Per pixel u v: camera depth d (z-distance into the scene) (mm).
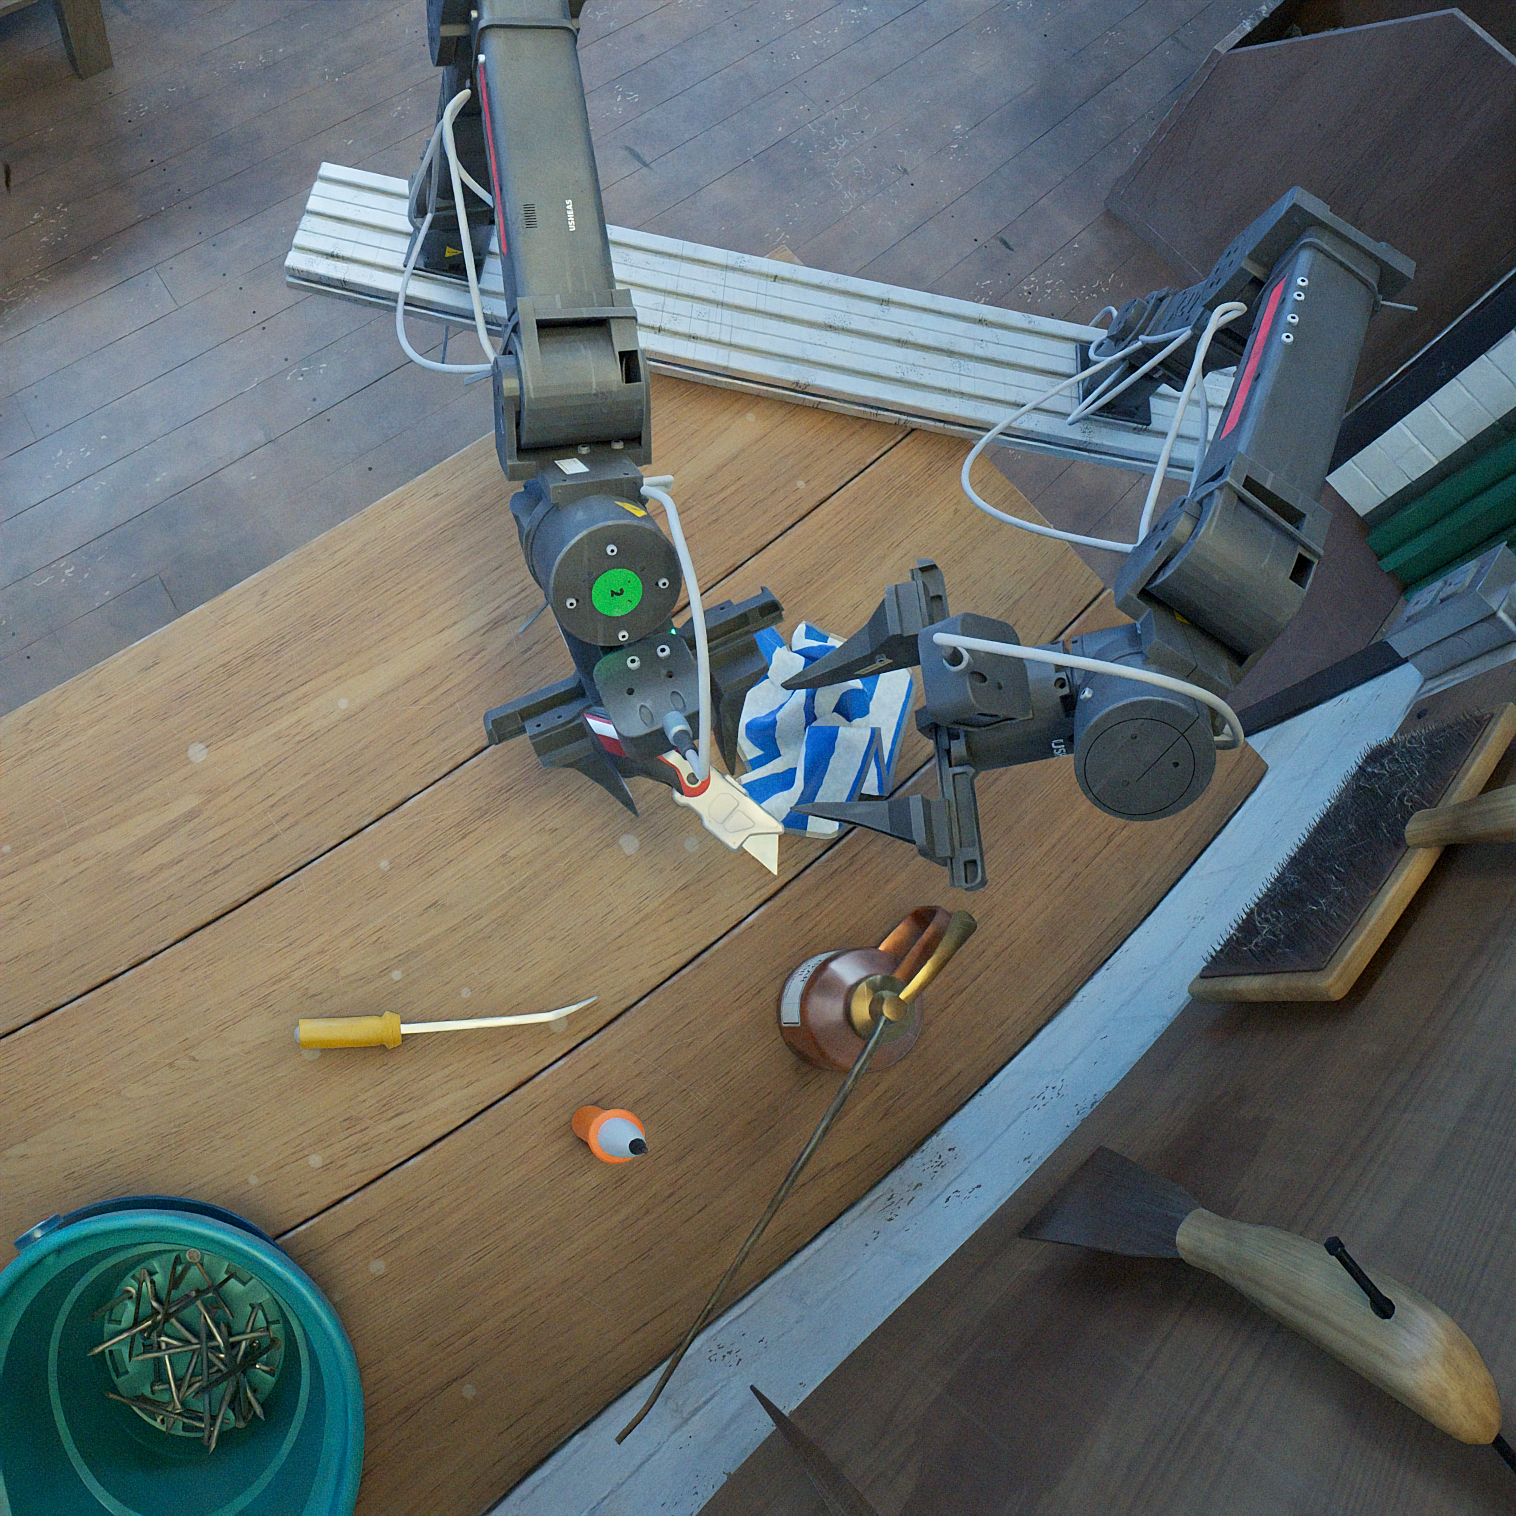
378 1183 667
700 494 990
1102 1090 560
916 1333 429
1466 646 653
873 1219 606
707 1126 685
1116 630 524
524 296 607
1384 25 1597
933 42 2522
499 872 804
